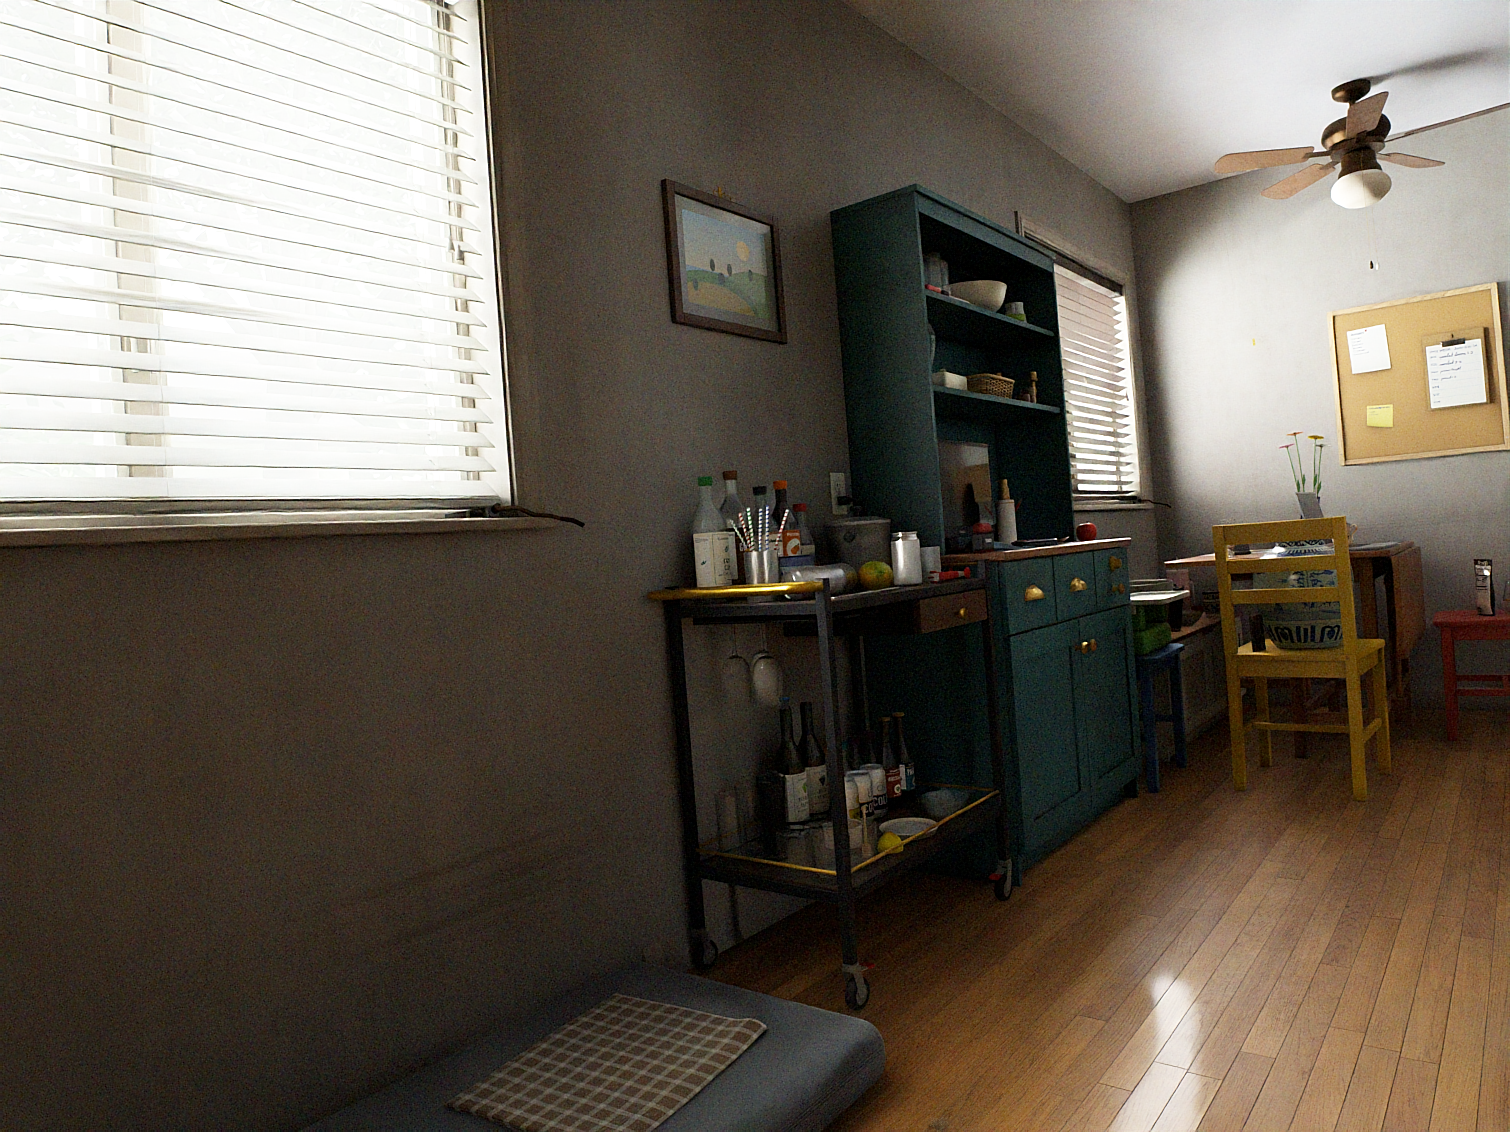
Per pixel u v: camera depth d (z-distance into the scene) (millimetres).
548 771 1893
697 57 2368
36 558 1258
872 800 2363
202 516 1506
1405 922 2071
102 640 1313
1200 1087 1532
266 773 1475
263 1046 1441
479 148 1876
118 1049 1291
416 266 1756
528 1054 1575
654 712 2124
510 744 1828
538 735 1880
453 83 1837
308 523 1515
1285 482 4555
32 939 1224
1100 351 4520
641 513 2130
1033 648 2611
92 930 1279
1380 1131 1369
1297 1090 1495
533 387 1903
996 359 3485
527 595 1880
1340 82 3663
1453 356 4089
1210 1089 1523
